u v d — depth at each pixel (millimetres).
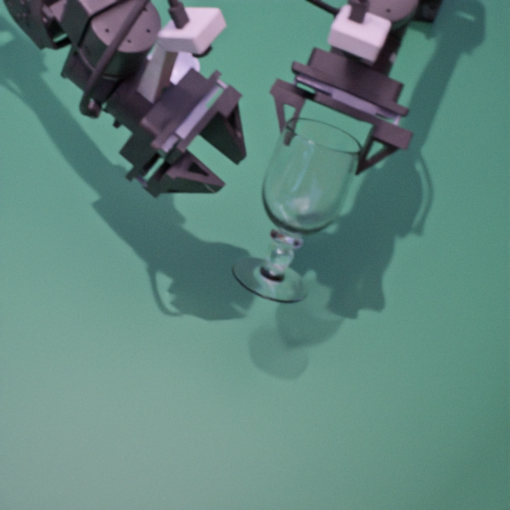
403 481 711
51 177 933
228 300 837
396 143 593
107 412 752
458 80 1068
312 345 805
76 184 928
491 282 858
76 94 1020
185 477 713
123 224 894
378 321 825
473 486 705
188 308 829
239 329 815
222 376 781
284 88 652
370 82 598
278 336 811
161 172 626
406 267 869
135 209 908
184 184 621
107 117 997
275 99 636
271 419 752
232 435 741
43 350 792
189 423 748
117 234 886
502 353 800
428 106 1032
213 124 635
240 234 891
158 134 592
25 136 972
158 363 788
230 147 643
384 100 593
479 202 932
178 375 780
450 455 727
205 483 709
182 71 1014
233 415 754
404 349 804
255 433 743
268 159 962
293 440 739
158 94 607
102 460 720
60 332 806
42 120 990
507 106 1041
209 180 619
